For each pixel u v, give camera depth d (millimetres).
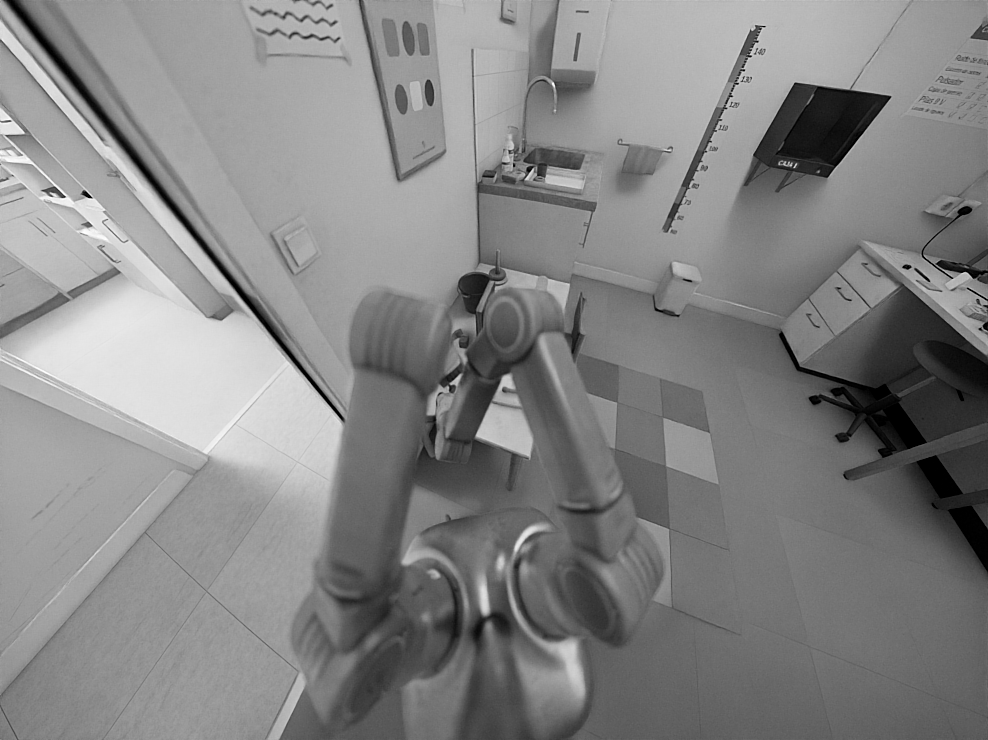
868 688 809
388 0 516
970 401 1158
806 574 1024
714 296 2027
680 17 1154
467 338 1086
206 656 872
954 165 1094
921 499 1187
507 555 448
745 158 1412
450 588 406
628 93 1424
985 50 872
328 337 640
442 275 1166
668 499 1228
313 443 1404
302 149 457
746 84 1217
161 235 1561
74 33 208
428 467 1339
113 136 269
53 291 2137
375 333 231
